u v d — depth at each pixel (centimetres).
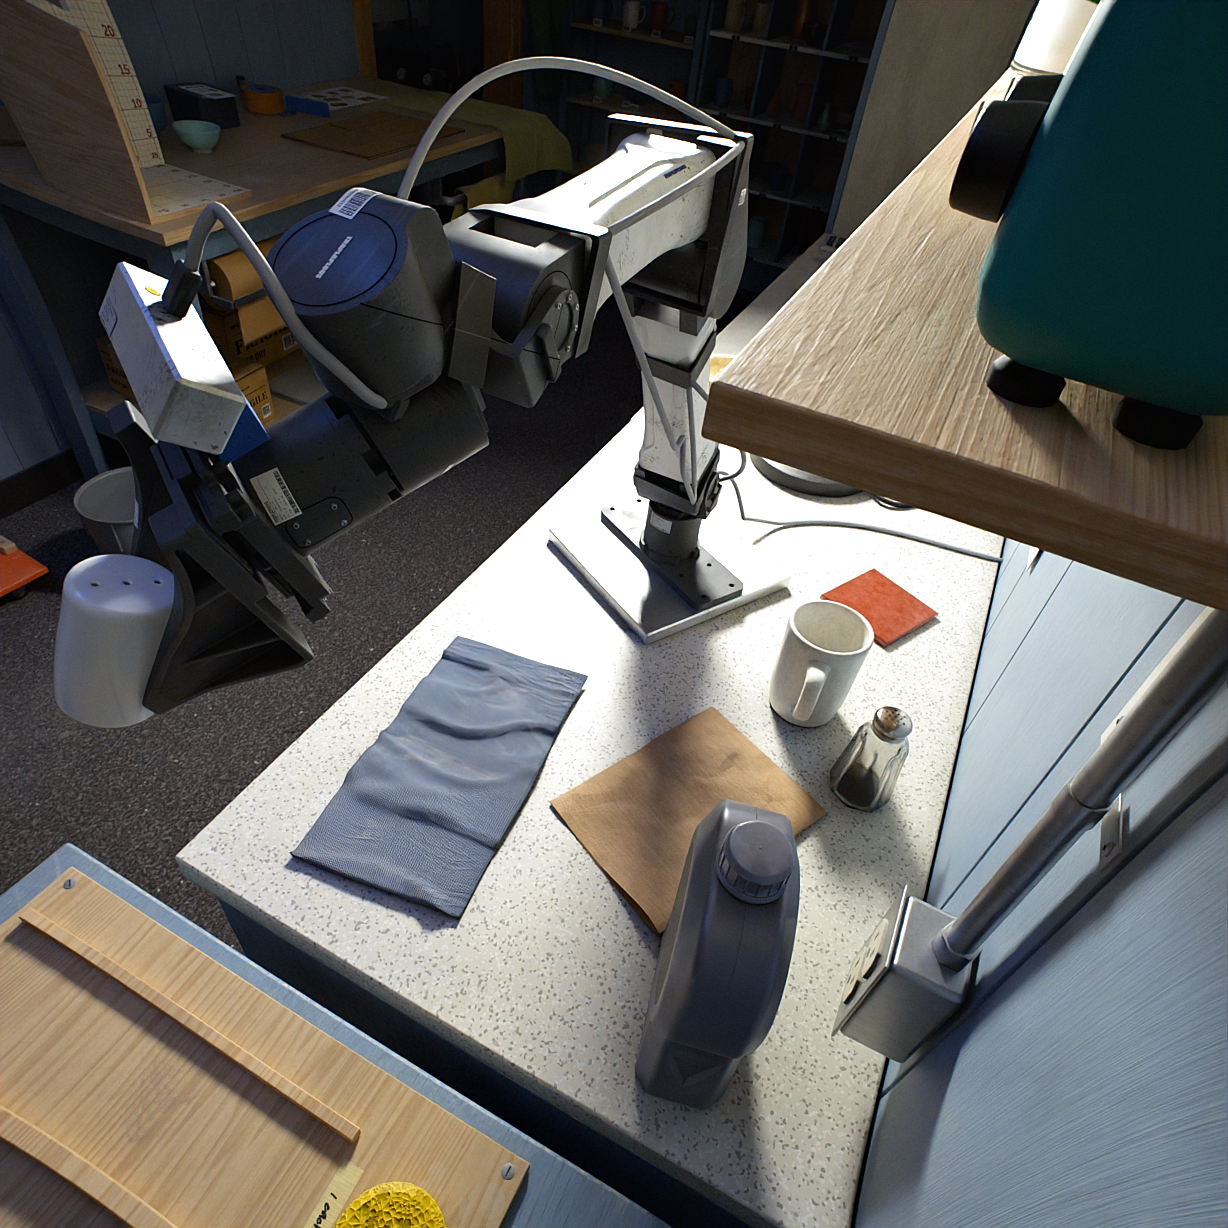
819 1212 48.9
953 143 50.7
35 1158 46.9
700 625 86.7
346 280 29.3
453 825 65.3
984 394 24.3
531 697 76.0
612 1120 51.5
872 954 48.4
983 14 198.3
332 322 29.1
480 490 257.4
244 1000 53.8
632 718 76.2
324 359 29.9
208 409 27.7
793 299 28.5
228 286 180.2
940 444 21.8
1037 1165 31.1
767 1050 55.5
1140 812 33.9
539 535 95.7
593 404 305.7
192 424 27.8
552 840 65.9
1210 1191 23.5
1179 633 37.6
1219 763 29.5
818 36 332.4
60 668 36.2
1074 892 37.2
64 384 213.8
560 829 66.7
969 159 21.6
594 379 320.5
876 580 94.1
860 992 48.4
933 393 24.0
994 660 79.4
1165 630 39.4
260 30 242.9
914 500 22.6
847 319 27.6
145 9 216.3
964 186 22.0
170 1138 48.0
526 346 37.1
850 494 108.0
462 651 79.7
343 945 58.1
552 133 264.0
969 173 21.7
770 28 336.0
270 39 246.4
